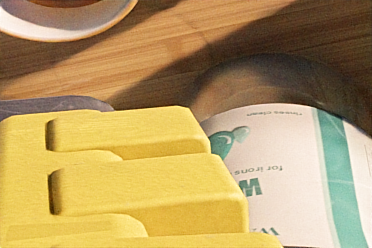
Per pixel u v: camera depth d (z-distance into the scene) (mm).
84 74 334
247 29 319
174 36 322
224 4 313
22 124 60
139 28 321
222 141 258
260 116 265
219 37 321
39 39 266
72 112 62
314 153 245
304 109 270
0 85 340
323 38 319
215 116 276
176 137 55
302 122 261
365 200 233
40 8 284
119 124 57
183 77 333
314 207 220
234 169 241
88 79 336
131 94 339
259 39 321
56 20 279
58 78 336
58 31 272
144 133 55
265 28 318
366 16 313
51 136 56
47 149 54
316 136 255
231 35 321
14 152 54
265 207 220
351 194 231
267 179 232
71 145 54
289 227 209
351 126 272
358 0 309
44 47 328
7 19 271
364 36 318
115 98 341
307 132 256
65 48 327
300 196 224
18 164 52
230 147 252
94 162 52
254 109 271
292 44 322
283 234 206
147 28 320
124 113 60
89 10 282
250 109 271
